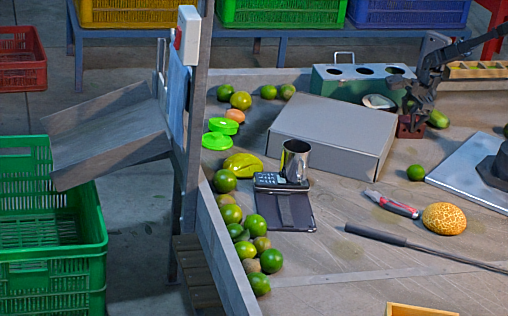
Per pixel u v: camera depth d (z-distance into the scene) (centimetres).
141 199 354.7
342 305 198.7
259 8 425.9
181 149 224.6
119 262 319.8
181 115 221.8
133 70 450.0
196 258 292.4
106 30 412.0
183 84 217.0
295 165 228.6
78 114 268.4
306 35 438.5
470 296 206.4
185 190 219.5
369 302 200.6
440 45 277.7
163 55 263.5
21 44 461.1
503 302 205.9
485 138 268.9
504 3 465.3
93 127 267.4
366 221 227.7
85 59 454.5
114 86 433.2
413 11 447.3
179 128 224.5
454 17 455.8
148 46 476.4
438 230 224.8
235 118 260.3
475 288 209.1
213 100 274.0
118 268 316.9
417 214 229.7
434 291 206.5
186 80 213.2
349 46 505.2
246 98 266.9
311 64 479.3
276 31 433.2
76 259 242.1
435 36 278.0
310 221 223.0
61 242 289.8
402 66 284.8
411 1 444.3
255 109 272.1
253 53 482.0
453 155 257.9
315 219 225.9
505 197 241.5
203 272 286.7
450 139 269.6
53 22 488.6
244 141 255.1
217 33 426.0
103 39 477.1
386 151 251.2
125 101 270.0
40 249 236.8
